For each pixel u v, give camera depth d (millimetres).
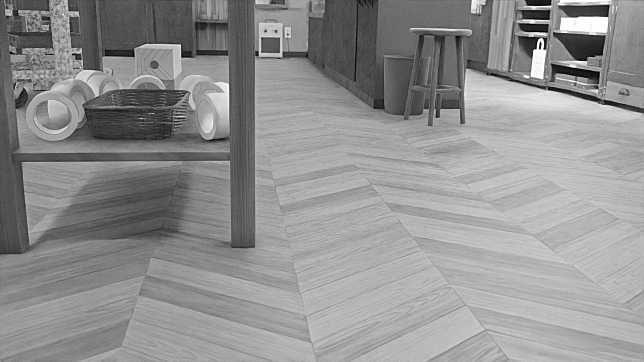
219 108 1440
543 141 2739
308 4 7120
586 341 1051
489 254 1422
